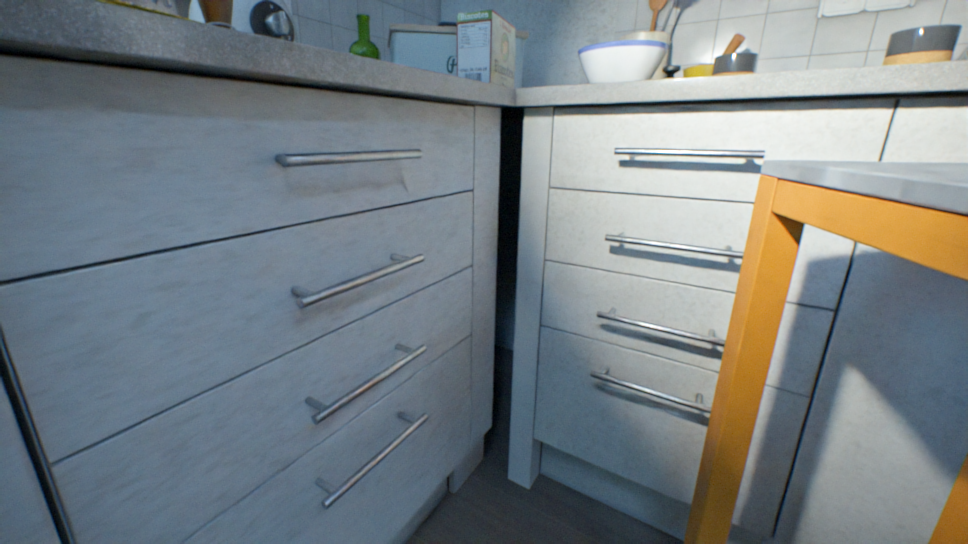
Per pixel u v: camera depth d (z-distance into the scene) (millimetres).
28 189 274
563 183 764
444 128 642
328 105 459
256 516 467
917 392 560
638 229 710
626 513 929
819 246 581
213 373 399
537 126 768
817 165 356
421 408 716
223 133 371
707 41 1053
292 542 518
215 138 366
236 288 405
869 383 586
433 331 708
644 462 807
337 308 518
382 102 526
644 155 640
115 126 307
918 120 501
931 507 581
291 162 385
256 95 391
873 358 577
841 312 585
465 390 842
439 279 698
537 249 828
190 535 410
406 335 646
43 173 279
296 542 524
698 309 687
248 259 410
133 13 274
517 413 957
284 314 455
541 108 756
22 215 274
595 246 759
